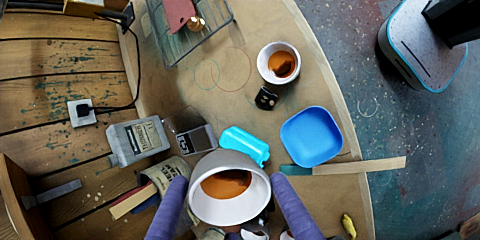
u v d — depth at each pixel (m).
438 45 0.470
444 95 0.639
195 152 0.441
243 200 0.165
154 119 0.493
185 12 0.350
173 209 0.104
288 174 0.351
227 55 0.370
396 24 0.572
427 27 0.482
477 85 0.455
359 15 0.838
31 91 0.266
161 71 0.472
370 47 0.854
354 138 0.284
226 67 0.376
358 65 0.915
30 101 0.260
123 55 0.563
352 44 0.906
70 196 0.296
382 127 0.902
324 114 0.293
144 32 0.486
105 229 0.339
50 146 0.292
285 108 0.335
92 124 0.426
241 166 0.127
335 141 0.289
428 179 0.749
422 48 0.527
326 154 0.289
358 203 0.293
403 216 0.857
